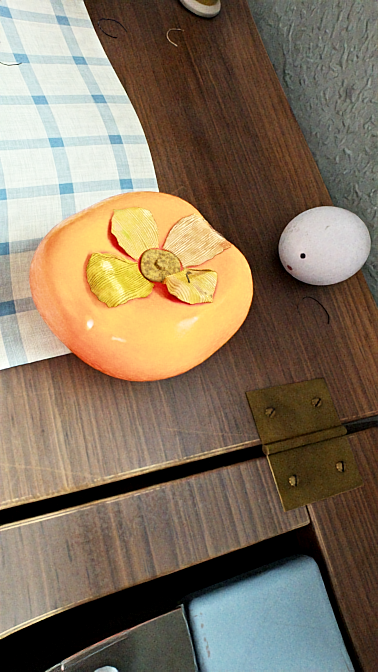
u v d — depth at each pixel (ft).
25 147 0.662
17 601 0.452
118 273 0.452
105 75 0.775
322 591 0.548
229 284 0.483
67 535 0.491
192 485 0.561
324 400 0.681
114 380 0.578
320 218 0.652
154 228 0.485
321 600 0.541
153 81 0.817
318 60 1.101
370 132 0.991
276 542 1.186
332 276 0.673
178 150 0.773
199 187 0.758
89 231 0.454
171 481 0.557
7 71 0.704
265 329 0.696
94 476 0.526
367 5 0.970
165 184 0.734
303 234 0.657
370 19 0.964
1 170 0.633
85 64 0.768
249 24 0.998
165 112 0.797
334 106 1.075
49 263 0.450
